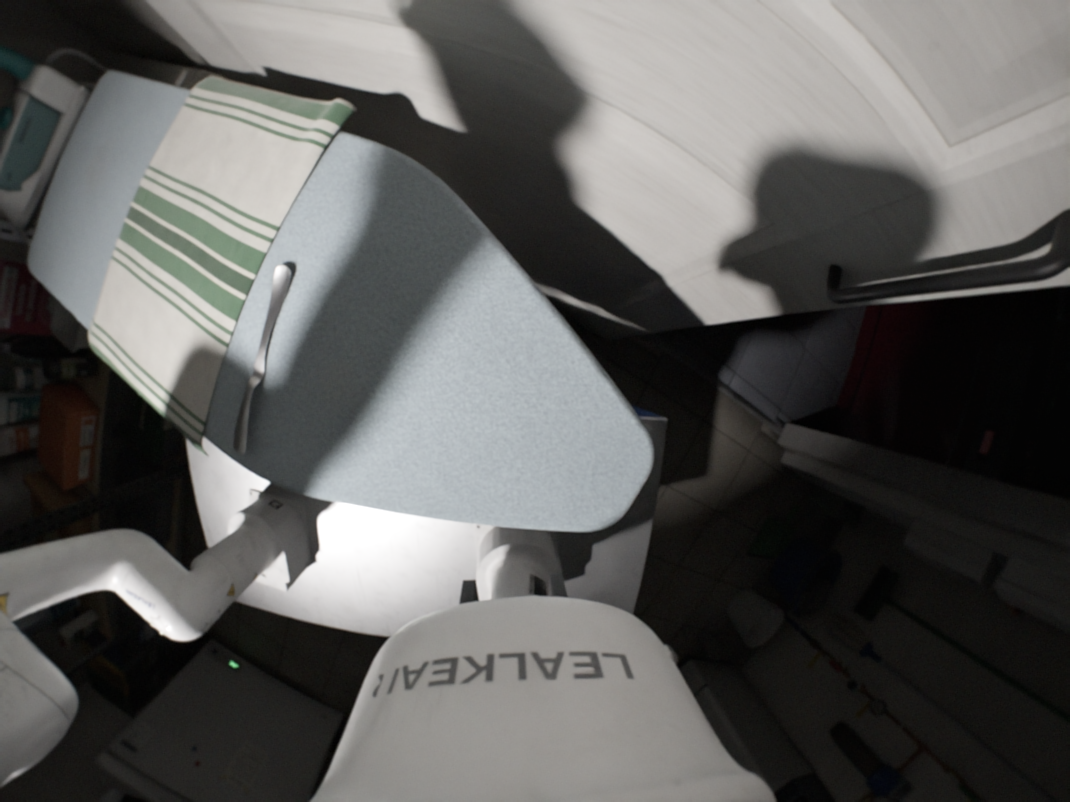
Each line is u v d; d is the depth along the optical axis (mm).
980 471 522
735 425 1270
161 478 874
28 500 470
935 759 382
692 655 1442
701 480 1287
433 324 283
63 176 188
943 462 657
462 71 230
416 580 505
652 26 123
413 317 280
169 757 554
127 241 224
